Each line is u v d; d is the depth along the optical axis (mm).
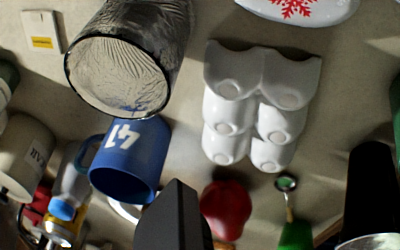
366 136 365
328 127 368
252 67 301
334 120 358
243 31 299
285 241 522
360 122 351
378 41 269
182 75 356
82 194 471
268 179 470
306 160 421
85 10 312
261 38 301
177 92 377
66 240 511
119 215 622
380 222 290
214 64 303
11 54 379
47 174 617
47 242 691
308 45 295
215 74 303
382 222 289
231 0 277
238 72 297
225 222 443
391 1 232
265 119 338
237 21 293
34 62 383
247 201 453
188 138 436
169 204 88
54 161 567
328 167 423
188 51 330
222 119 341
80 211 545
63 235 508
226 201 441
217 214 443
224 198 444
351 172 364
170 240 75
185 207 85
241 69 297
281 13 254
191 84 363
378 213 298
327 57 299
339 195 468
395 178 335
